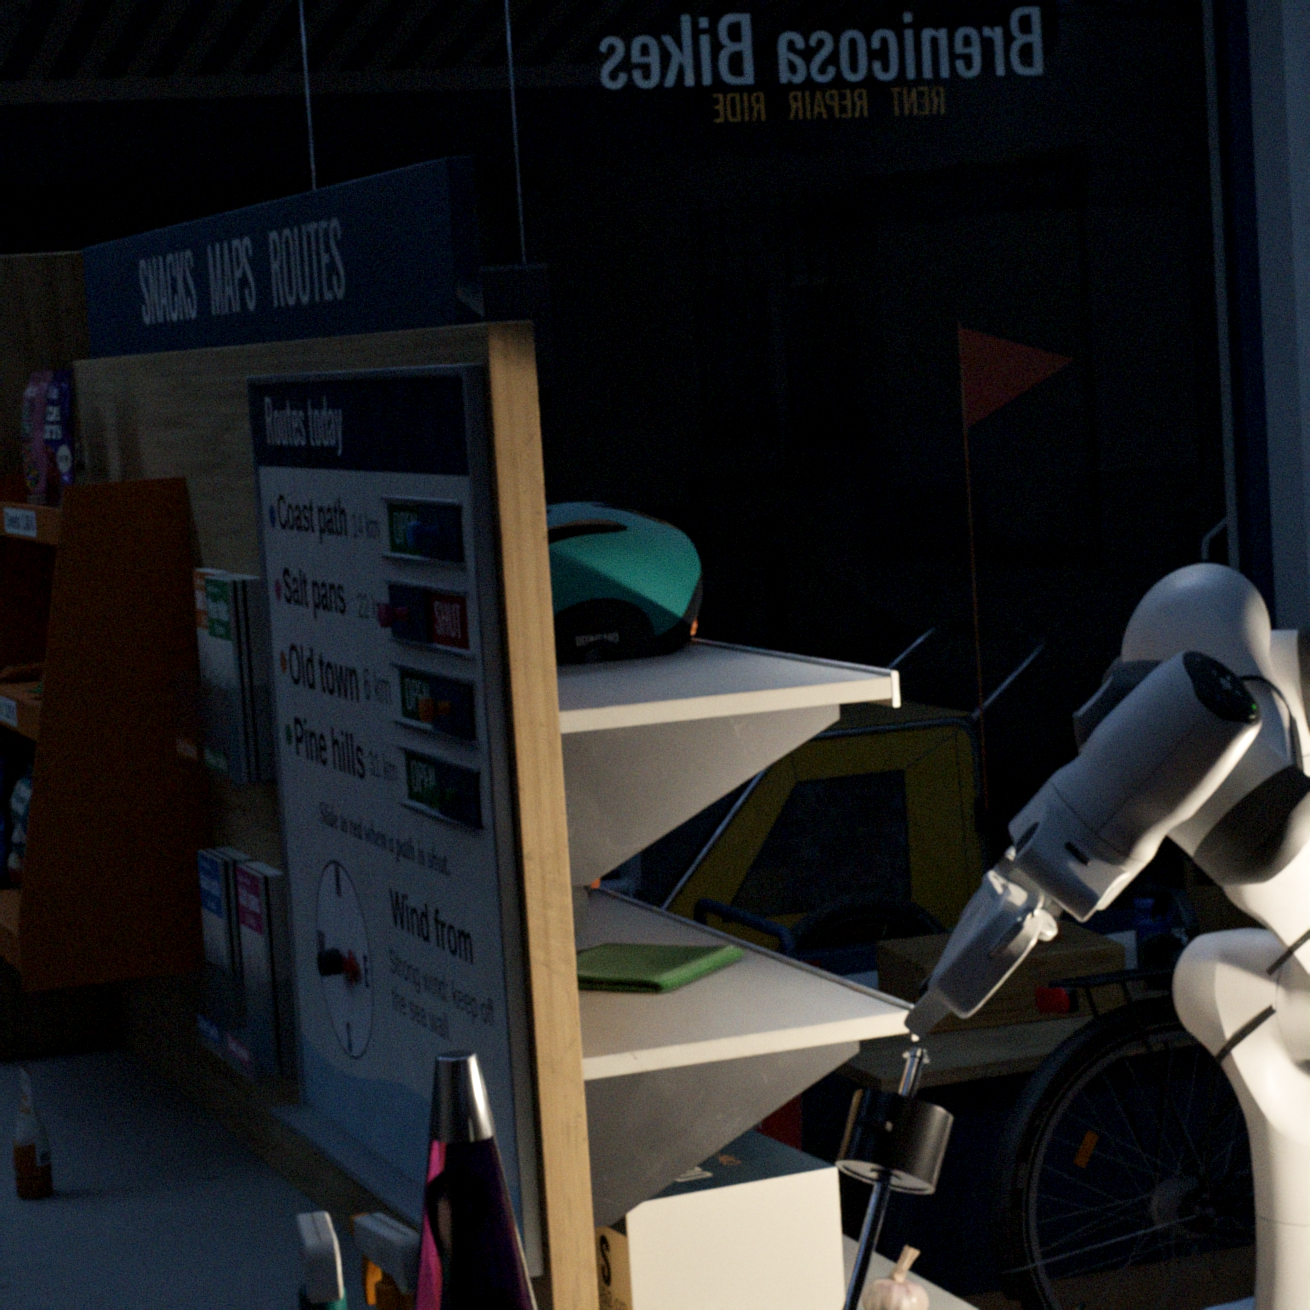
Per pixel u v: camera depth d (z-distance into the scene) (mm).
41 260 4163
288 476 3168
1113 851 2209
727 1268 2802
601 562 3048
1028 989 6131
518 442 2619
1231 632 2476
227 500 3460
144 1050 4139
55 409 3879
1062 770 2240
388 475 2852
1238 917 6382
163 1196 3463
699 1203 2788
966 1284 5872
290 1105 3324
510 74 6165
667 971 2961
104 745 3618
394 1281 2436
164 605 3633
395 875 2948
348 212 2965
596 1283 2689
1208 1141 5131
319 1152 3149
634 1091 2720
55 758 3599
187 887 3663
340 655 3052
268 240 3236
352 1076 3152
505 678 2640
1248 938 2870
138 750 3633
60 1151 3695
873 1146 2407
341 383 2964
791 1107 5635
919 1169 2406
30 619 4166
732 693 2706
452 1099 2342
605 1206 2717
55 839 3605
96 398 4043
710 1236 2794
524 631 2631
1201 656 2220
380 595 2909
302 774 3224
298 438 3121
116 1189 3506
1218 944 2881
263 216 3245
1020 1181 5077
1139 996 6313
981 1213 5874
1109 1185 5967
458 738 2710
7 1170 3621
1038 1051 5893
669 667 2954
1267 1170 2844
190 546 3641
